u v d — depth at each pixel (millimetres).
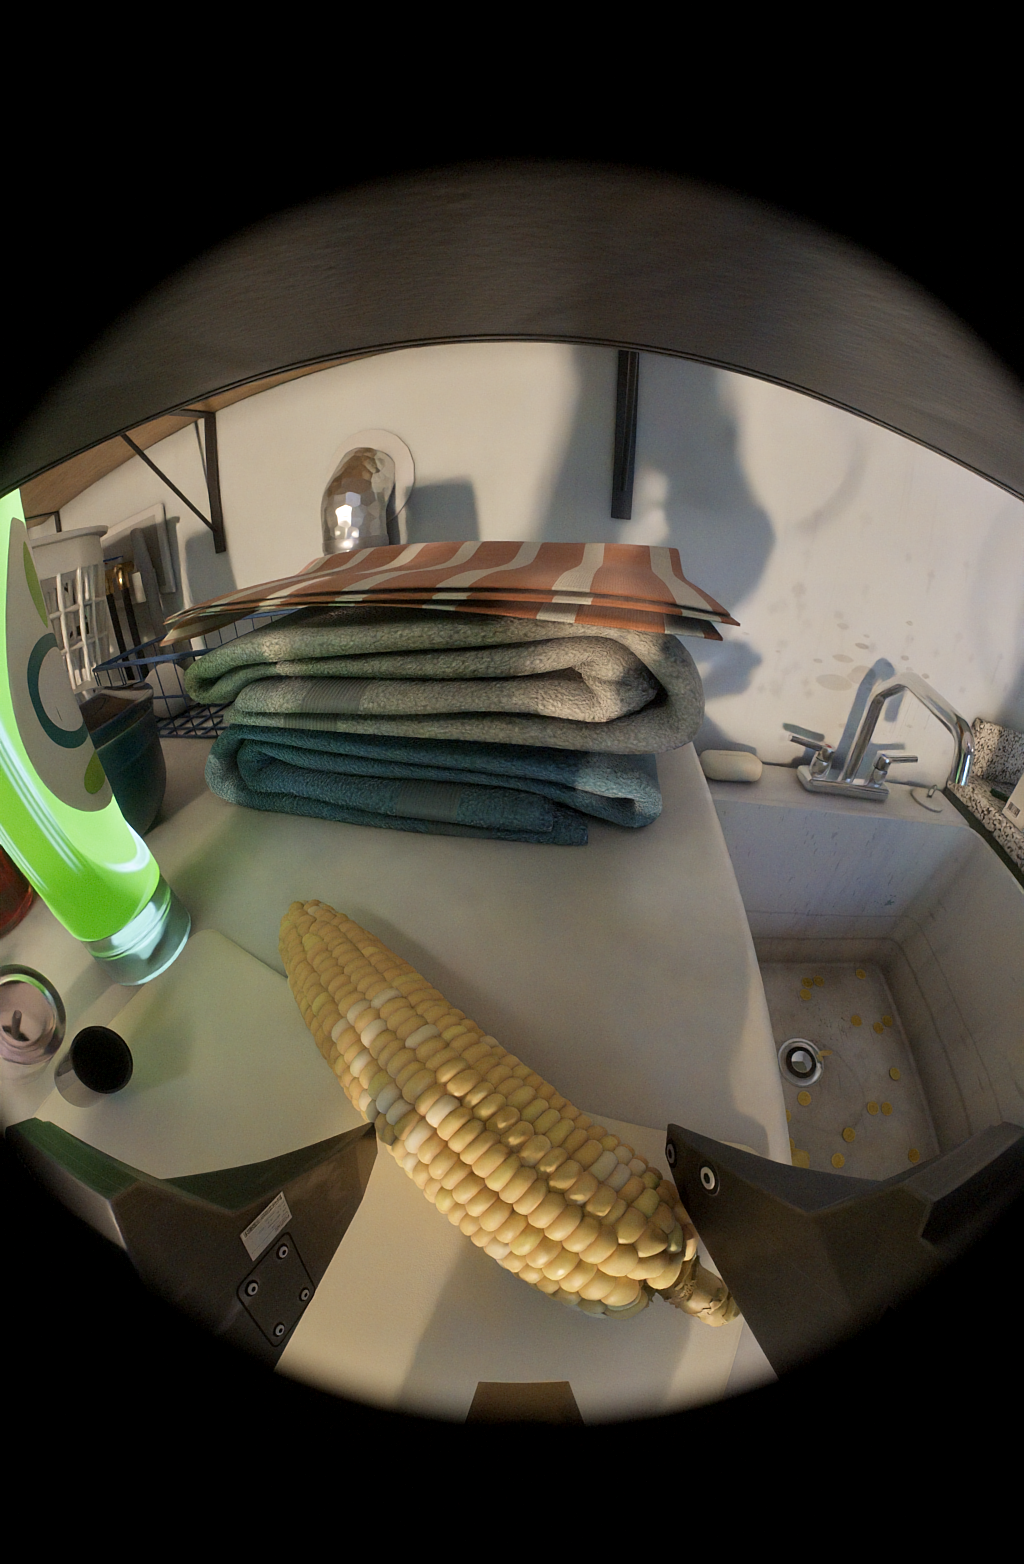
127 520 459
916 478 312
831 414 304
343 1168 65
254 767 241
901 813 465
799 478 361
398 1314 56
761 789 506
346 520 398
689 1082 124
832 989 568
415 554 297
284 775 239
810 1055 478
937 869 479
